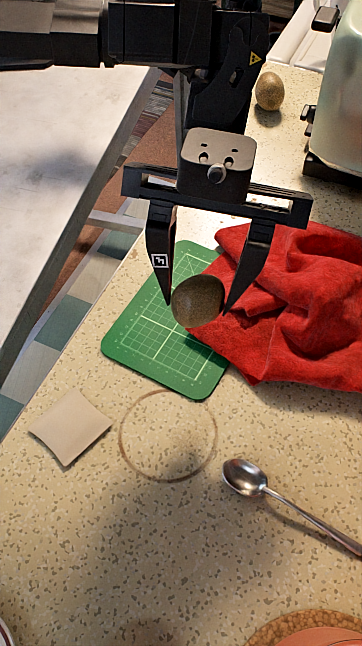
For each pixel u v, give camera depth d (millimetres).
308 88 856
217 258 677
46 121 914
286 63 924
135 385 598
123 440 565
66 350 623
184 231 710
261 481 533
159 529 518
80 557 508
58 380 603
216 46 417
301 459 550
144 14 389
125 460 554
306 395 586
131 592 491
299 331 581
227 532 515
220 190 369
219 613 480
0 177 847
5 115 925
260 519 521
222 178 351
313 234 646
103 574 499
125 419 577
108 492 538
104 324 640
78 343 627
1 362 703
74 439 560
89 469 551
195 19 397
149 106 2250
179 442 562
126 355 614
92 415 573
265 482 529
